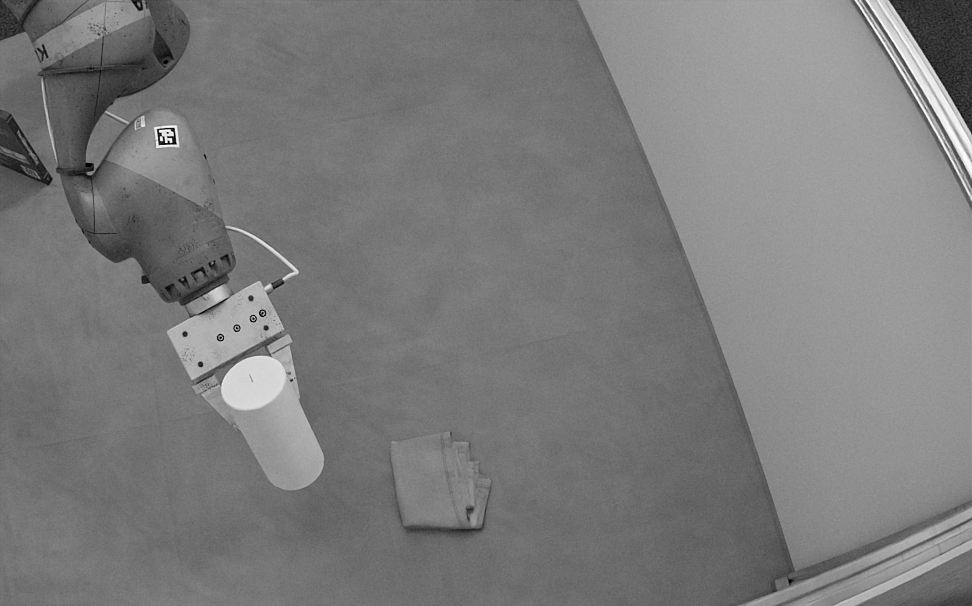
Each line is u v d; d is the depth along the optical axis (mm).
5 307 1146
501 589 1011
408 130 1305
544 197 1260
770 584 1019
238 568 1005
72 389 1096
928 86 581
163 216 808
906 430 724
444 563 1023
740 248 1035
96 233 793
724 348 1152
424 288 1188
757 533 1049
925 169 624
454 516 1026
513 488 1069
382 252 1210
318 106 1321
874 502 801
